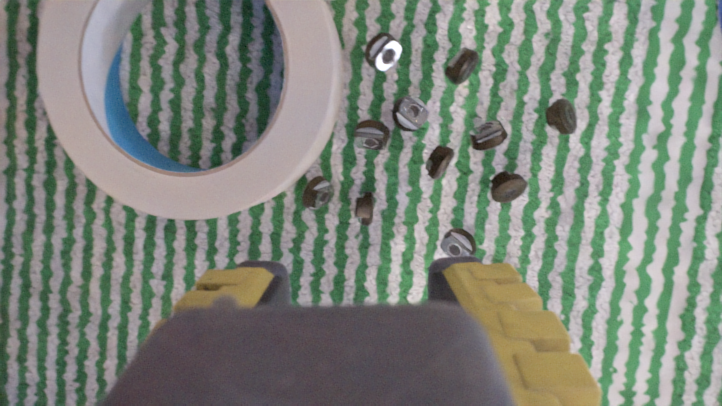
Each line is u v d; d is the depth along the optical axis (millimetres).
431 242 206
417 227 206
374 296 211
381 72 200
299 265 213
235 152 209
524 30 193
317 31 176
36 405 233
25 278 226
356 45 200
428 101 199
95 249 221
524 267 203
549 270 203
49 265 224
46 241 223
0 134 219
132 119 212
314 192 193
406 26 197
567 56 193
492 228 203
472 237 195
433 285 119
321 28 176
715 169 192
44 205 221
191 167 210
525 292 106
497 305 102
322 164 206
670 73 190
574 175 198
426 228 205
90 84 190
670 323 201
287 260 213
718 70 188
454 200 203
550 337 91
